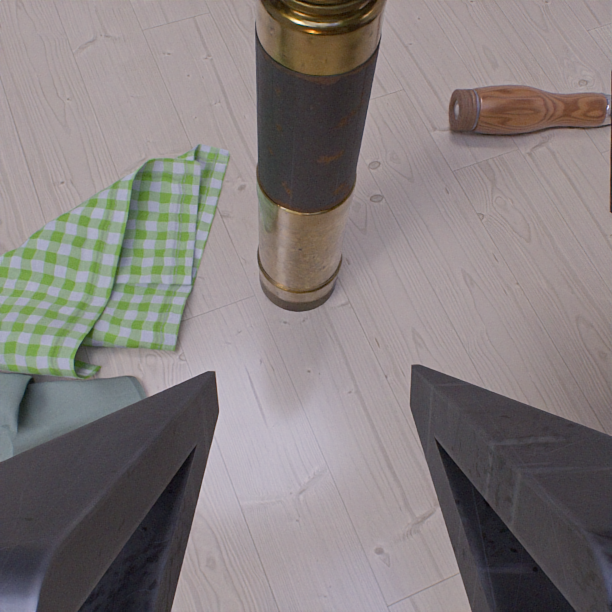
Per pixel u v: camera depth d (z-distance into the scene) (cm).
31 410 37.3
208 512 37.1
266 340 41.2
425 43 51.3
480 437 10.2
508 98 45.6
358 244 44.1
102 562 8.5
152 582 10.9
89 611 10.6
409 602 35.8
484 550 11.2
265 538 36.7
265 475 38.0
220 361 40.5
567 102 46.7
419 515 37.6
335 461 38.5
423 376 13.3
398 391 40.3
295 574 36.1
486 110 45.5
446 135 48.0
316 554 36.5
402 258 43.9
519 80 50.3
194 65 49.4
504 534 11.4
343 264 43.5
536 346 41.9
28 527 7.7
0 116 46.8
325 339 41.4
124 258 42.4
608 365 41.6
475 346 41.7
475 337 41.9
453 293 43.1
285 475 38.1
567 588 7.7
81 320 39.3
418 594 35.9
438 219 45.2
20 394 35.9
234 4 51.9
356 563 36.4
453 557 36.8
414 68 50.2
